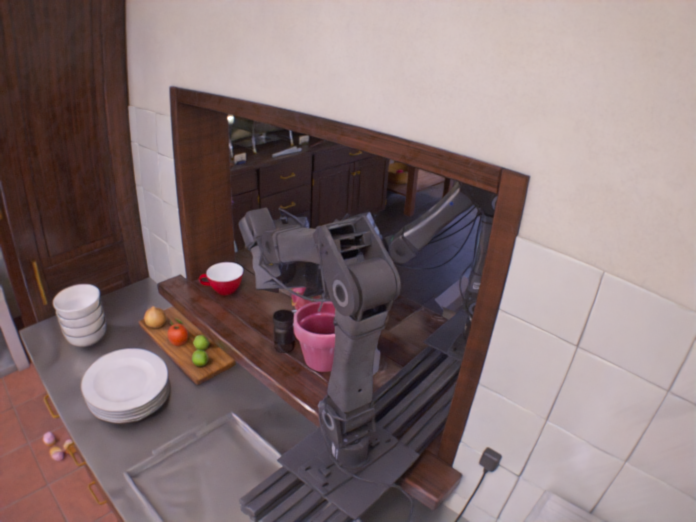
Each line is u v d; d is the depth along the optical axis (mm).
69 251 1430
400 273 3538
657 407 557
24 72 1090
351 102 778
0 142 1114
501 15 547
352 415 767
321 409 792
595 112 512
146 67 1247
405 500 962
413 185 4309
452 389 1025
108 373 1167
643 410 574
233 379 1272
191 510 892
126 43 1301
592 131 523
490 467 796
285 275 950
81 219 1421
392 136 736
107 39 1241
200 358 1253
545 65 534
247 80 947
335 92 794
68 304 1314
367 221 674
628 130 490
